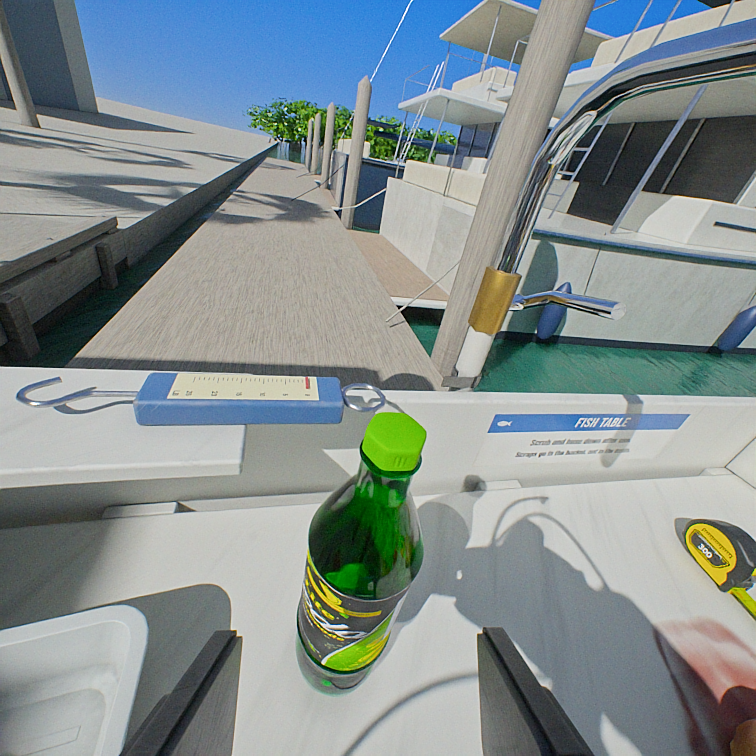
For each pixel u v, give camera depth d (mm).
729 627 345
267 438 330
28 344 2448
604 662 297
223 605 279
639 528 427
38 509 316
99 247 3388
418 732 239
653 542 413
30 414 228
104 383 264
